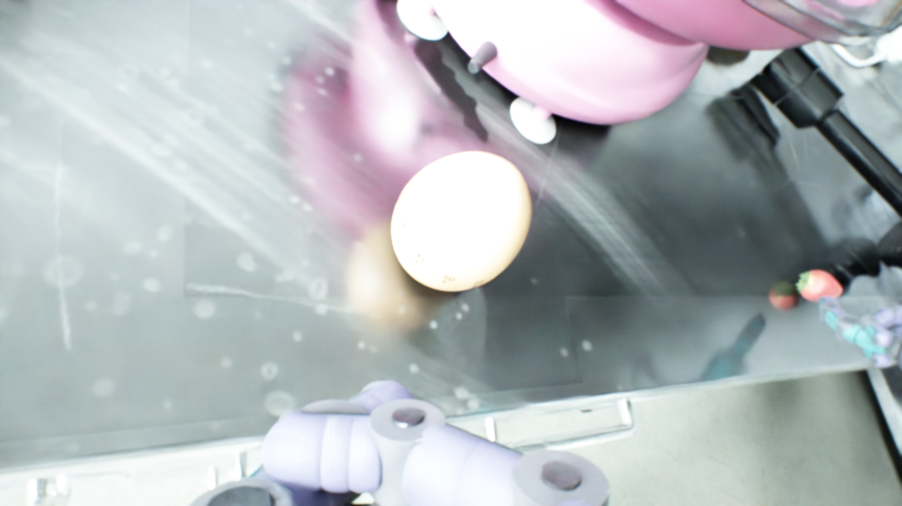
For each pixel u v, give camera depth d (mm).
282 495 68
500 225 224
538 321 303
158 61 253
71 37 238
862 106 671
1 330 188
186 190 237
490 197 220
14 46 225
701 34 245
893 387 1800
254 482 70
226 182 247
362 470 71
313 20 306
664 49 295
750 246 434
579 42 283
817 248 485
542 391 287
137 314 210
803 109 505
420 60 335
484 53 296
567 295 321
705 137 463
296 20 300
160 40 257
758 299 412
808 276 432
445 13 313
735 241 426
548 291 315
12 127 214
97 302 205
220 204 242
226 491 67
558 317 311
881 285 517
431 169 238
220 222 239
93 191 219
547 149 360
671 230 392
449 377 264
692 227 406
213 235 235
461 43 329
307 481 71
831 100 494
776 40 243
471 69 295
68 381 192
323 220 263
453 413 258
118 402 197
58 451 184
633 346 331
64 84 229
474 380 270
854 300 482
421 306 271
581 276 332
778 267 442
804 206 502
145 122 239
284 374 228
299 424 73
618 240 361
